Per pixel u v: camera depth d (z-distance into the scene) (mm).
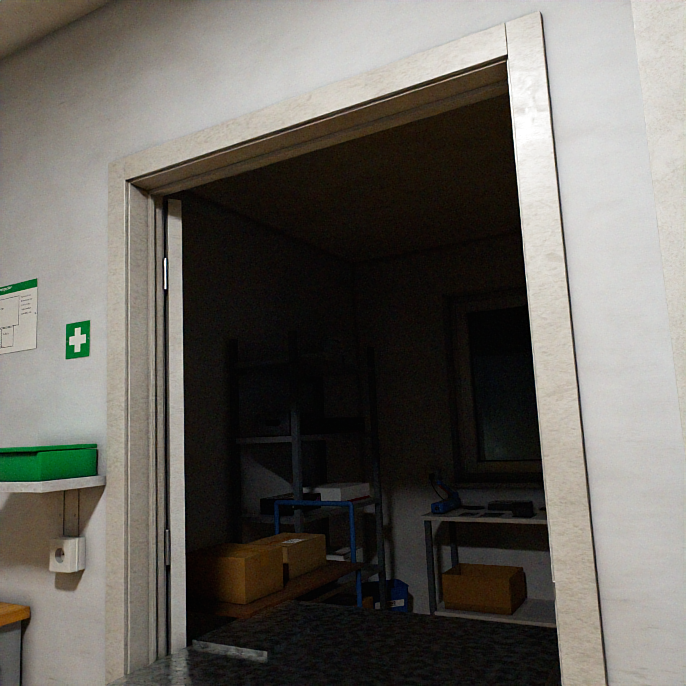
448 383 4352
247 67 1531
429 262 4495
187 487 3021
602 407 1061
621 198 1079
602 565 1038
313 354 3500
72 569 1604
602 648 1016
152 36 1713
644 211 1059
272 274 3849
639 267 1055
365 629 1730
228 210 3534
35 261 1870
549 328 1105
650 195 1057
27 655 1715
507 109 2551
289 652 1577
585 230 1103
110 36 1801
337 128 1445
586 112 1123
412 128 2676
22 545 1771
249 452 3465
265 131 1468
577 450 1063
